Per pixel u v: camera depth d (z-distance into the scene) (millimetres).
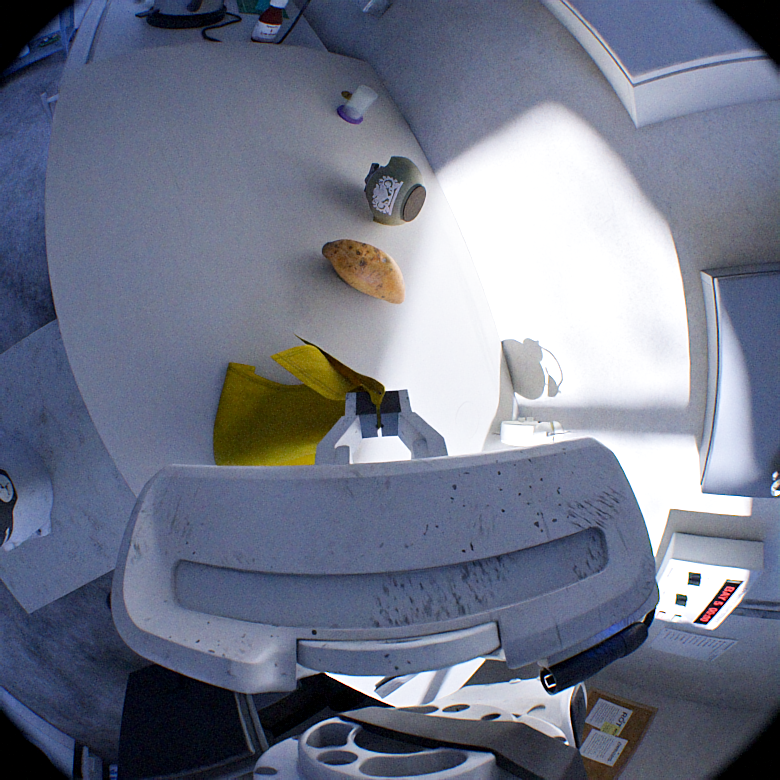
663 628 357
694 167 125
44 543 159
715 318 162
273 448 177
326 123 273
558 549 67
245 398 228
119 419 162
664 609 301
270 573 64
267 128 225
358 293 310
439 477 86
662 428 309
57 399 210
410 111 351
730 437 167
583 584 56
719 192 115
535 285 391
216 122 185
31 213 318
